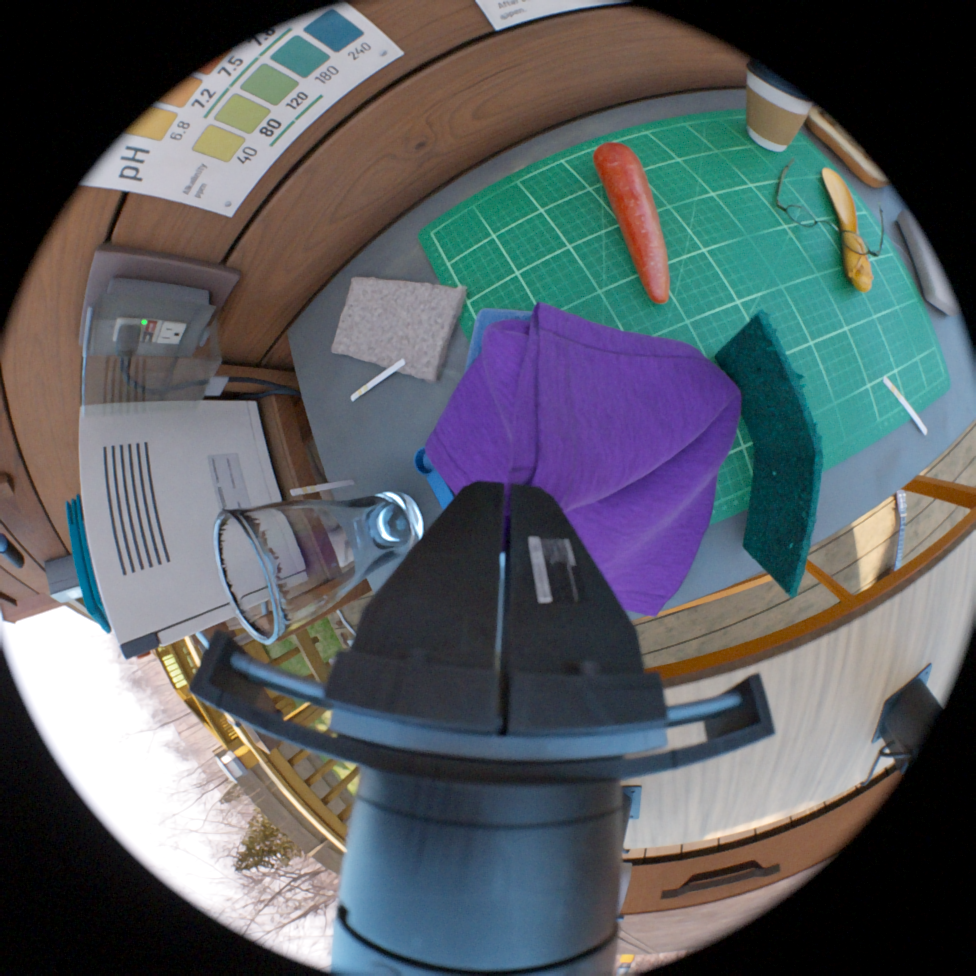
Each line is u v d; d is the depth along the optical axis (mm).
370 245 293
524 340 172
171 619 220
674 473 173
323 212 226
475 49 86
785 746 163
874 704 110
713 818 195
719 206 153
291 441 426
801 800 137
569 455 136
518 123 185
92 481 172
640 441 156
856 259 90
